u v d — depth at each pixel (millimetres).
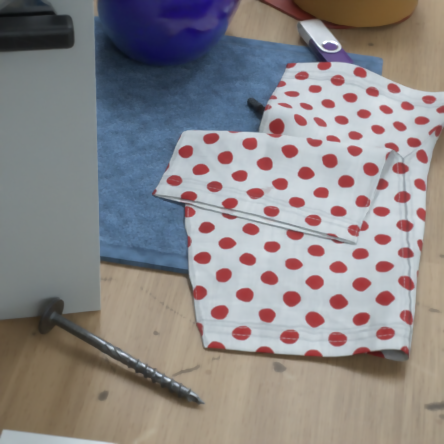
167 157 737
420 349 631
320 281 654
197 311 638
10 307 619
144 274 660
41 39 485
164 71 810
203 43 781
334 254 672
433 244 697
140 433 574
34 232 585
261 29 869
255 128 767
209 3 763
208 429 579
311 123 757
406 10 882
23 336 618
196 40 773
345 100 792
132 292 649
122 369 605
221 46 840
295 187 713
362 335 624
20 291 612
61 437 568
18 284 608
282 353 618
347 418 591
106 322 630
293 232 684
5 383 593
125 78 800
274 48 842
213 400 594
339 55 825
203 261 662
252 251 669
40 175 559
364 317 633
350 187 713
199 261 663
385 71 837
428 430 588
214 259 663
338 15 867
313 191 711
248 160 725
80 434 571
